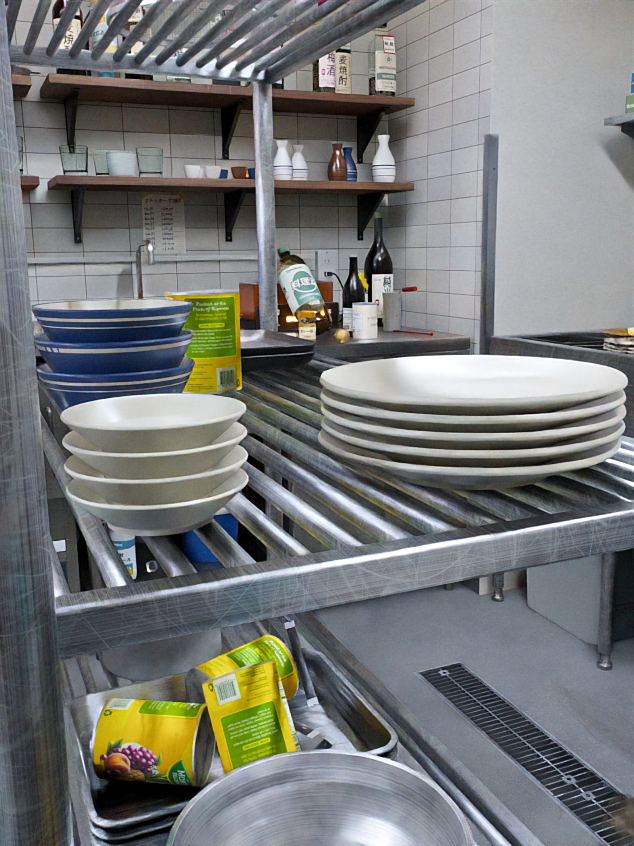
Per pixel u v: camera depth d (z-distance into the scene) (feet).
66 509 7.431
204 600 1.184
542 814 5.570
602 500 1.593
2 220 0.912
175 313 1.938
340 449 1.636
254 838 2.137
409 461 1.662
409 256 9.801
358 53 9.706
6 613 0.983
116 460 1.306
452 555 1.343
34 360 0.978
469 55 8.348
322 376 1.757
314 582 1.250
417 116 9.357
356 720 2.973
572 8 8.272
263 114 4.036
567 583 8.090
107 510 1.326
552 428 1.688
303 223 9.795
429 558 1.326
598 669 7.456
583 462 1.527
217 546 1.367
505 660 7.636
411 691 7.123
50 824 1.051
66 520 7.448
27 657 1.001
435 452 1.489
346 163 9.545
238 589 1.203
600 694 7.042
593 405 1.678
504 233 8.409
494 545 1.373
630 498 1.653
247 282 9.270
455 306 8.990
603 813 5.614
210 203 9.322
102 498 1.474
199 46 3.427
